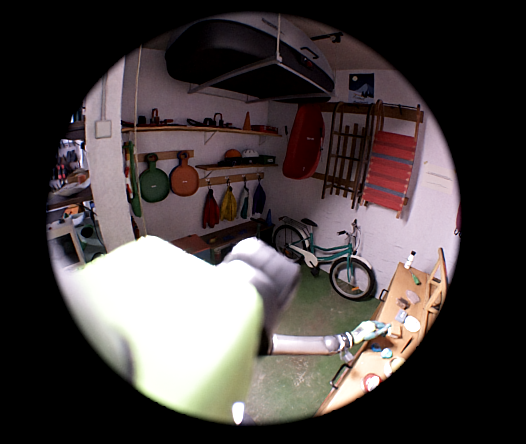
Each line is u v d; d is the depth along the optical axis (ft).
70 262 2.020
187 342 0.299
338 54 3.811
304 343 1.668
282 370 3.589
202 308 0.383
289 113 6.880
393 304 2.382
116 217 2.156
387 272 5.374
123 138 4.326
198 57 2.218
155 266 0.497
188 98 5.181
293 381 3.305
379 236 5.435
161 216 6.015
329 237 6.925
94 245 2.887
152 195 5.170
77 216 3.961
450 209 3.534
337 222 6.544
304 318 5.136
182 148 5.730
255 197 8.412
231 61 2.431
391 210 4.979
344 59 4.014
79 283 0.169
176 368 0.245
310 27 2.809
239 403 0.363
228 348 0.303
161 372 0.231
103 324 0.193
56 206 1.610
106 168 1.874
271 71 2.806
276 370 3.590
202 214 7.184
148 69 3.947
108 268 0.451
